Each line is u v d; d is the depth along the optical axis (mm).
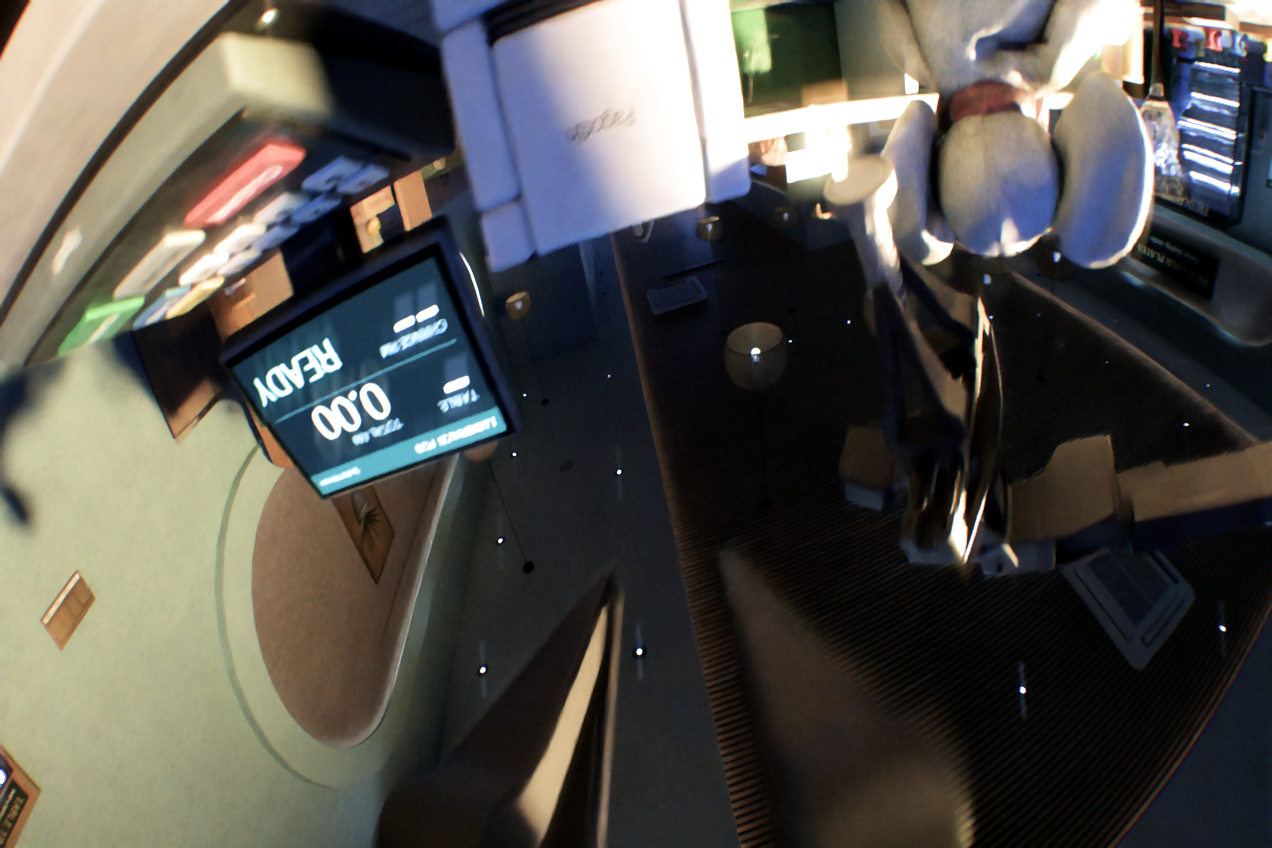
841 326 5558
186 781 822
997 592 2402
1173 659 1428
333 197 258
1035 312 4606
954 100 233
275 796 1187
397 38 214
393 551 2646
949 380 206
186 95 98
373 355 365
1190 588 1578
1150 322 3466
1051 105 472
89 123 74
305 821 1290
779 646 75
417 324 359
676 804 2092
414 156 287
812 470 3828
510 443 5248
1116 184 160
